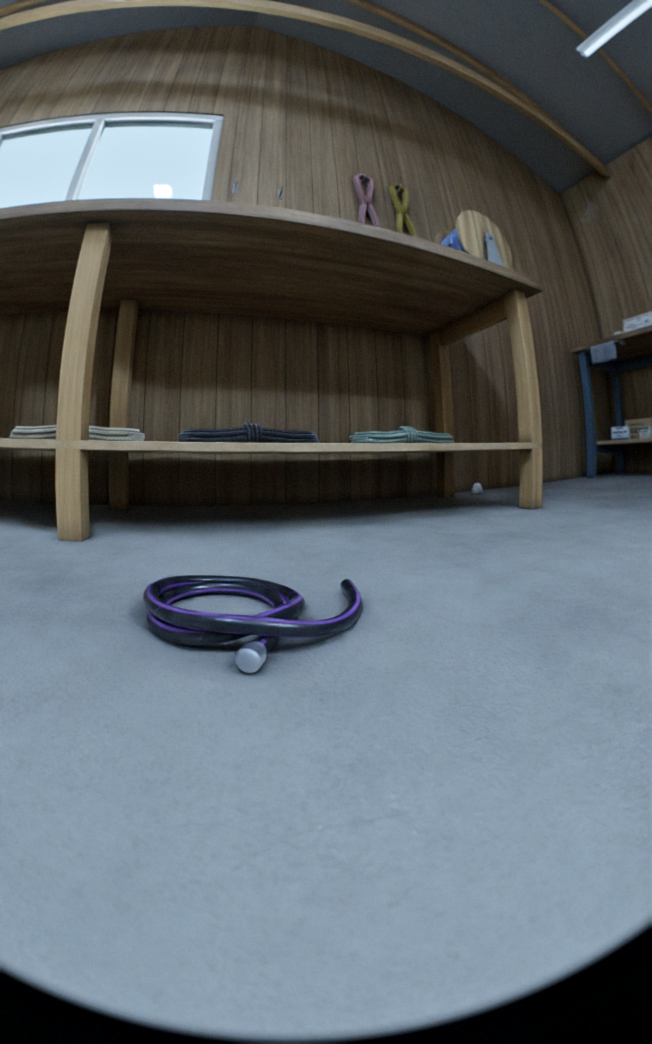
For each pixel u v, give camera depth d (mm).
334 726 190
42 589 384
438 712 191
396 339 1585
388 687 233
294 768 150
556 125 1498
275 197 1490
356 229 825
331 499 1447
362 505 1312
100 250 707
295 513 1151
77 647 265
